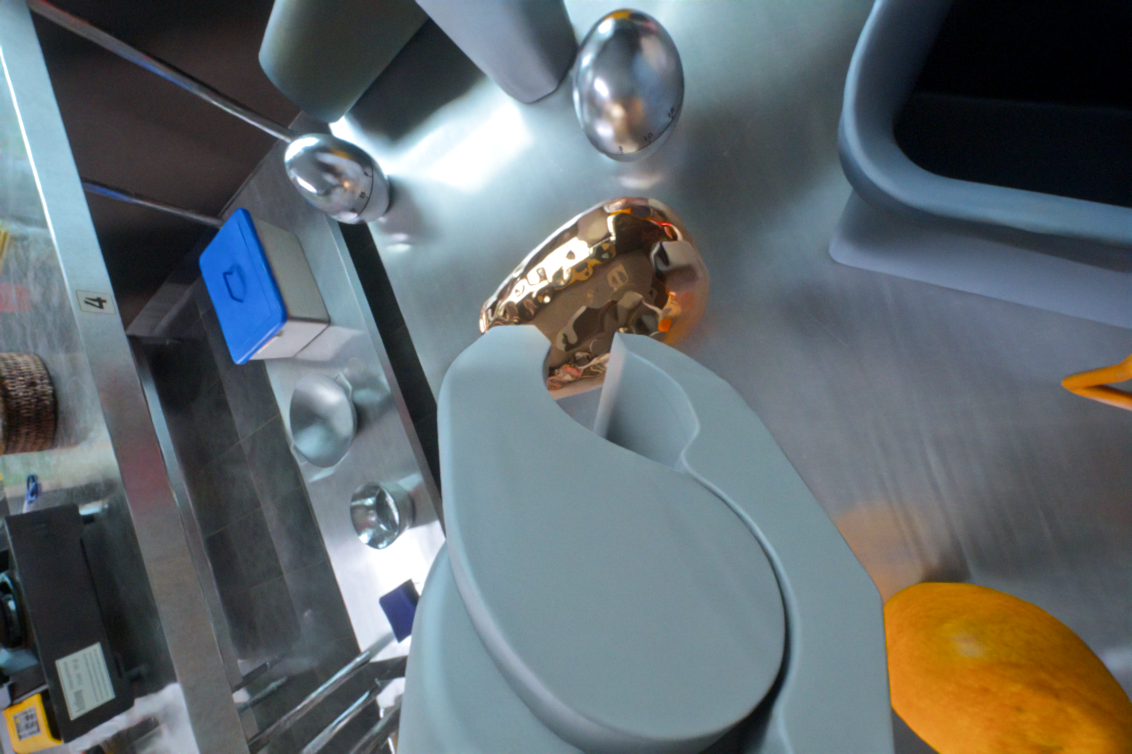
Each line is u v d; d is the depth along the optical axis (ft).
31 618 1.809
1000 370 0.605
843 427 0.694
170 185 4.806
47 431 2.273
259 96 4.281
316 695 3.697
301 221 4.220
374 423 3.968
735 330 0.756
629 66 0.590
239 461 6.230
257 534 6.160
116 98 3.811
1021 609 0.474
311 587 5.671
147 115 4.040
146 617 1.962
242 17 3.620
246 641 6.519
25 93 2.275
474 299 1.004
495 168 0.951
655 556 0.184
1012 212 0.264
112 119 3.955
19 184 2.275
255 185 4.511
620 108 0.632
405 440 3.805
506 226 0.950
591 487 0.215
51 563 1.925
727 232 0.750
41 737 1.764
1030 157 0.566
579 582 0.169
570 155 0.870
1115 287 0.433
